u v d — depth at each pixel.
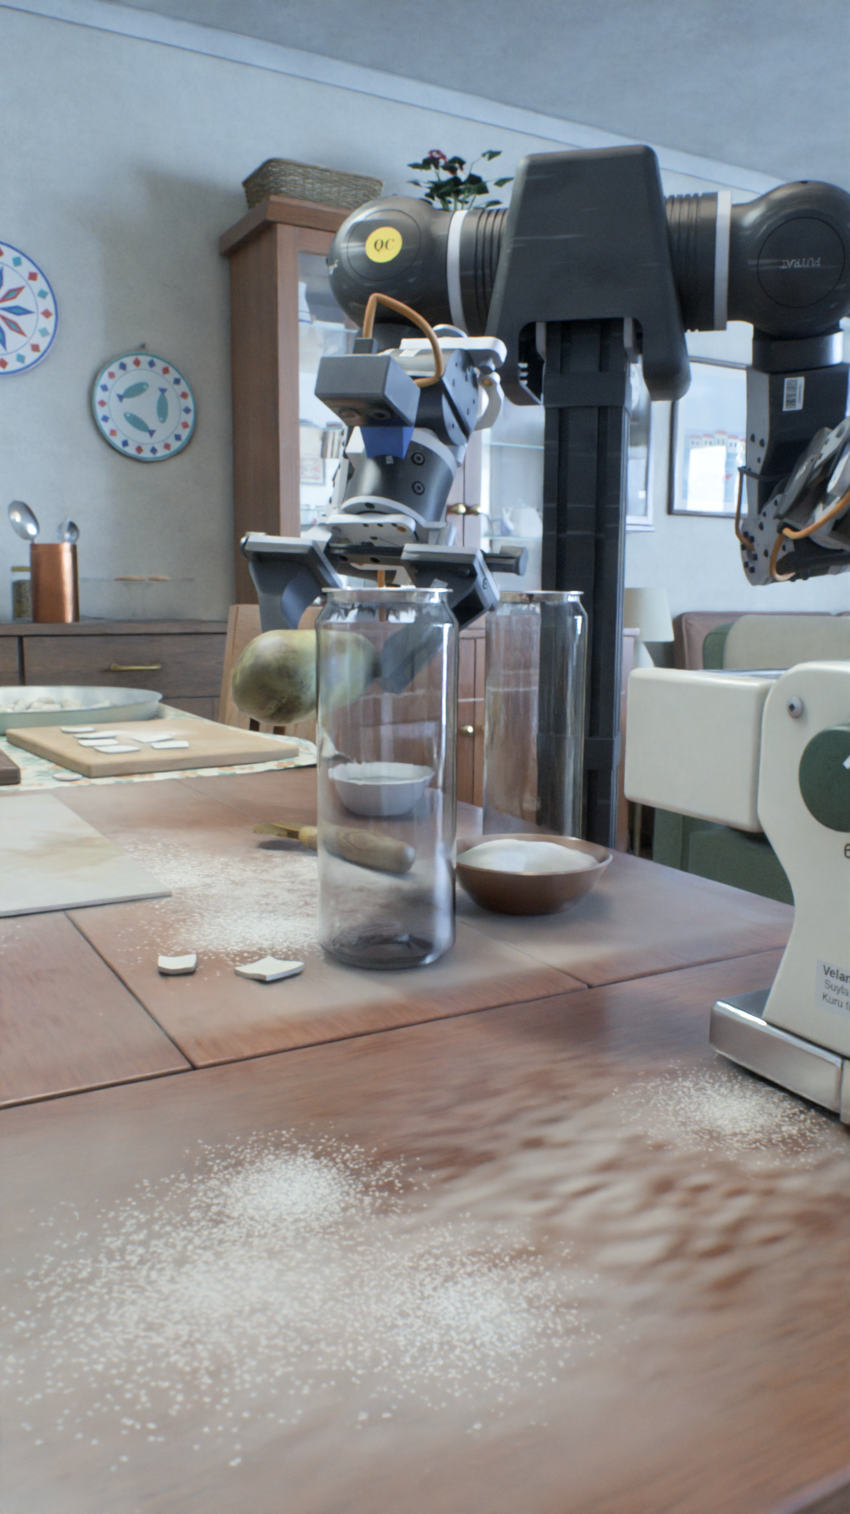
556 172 0.801
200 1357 0.249
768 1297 0.272
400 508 0.611
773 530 0.856
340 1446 0.223
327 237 2.855
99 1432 0.226
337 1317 0.264
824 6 2.792
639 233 0.793
